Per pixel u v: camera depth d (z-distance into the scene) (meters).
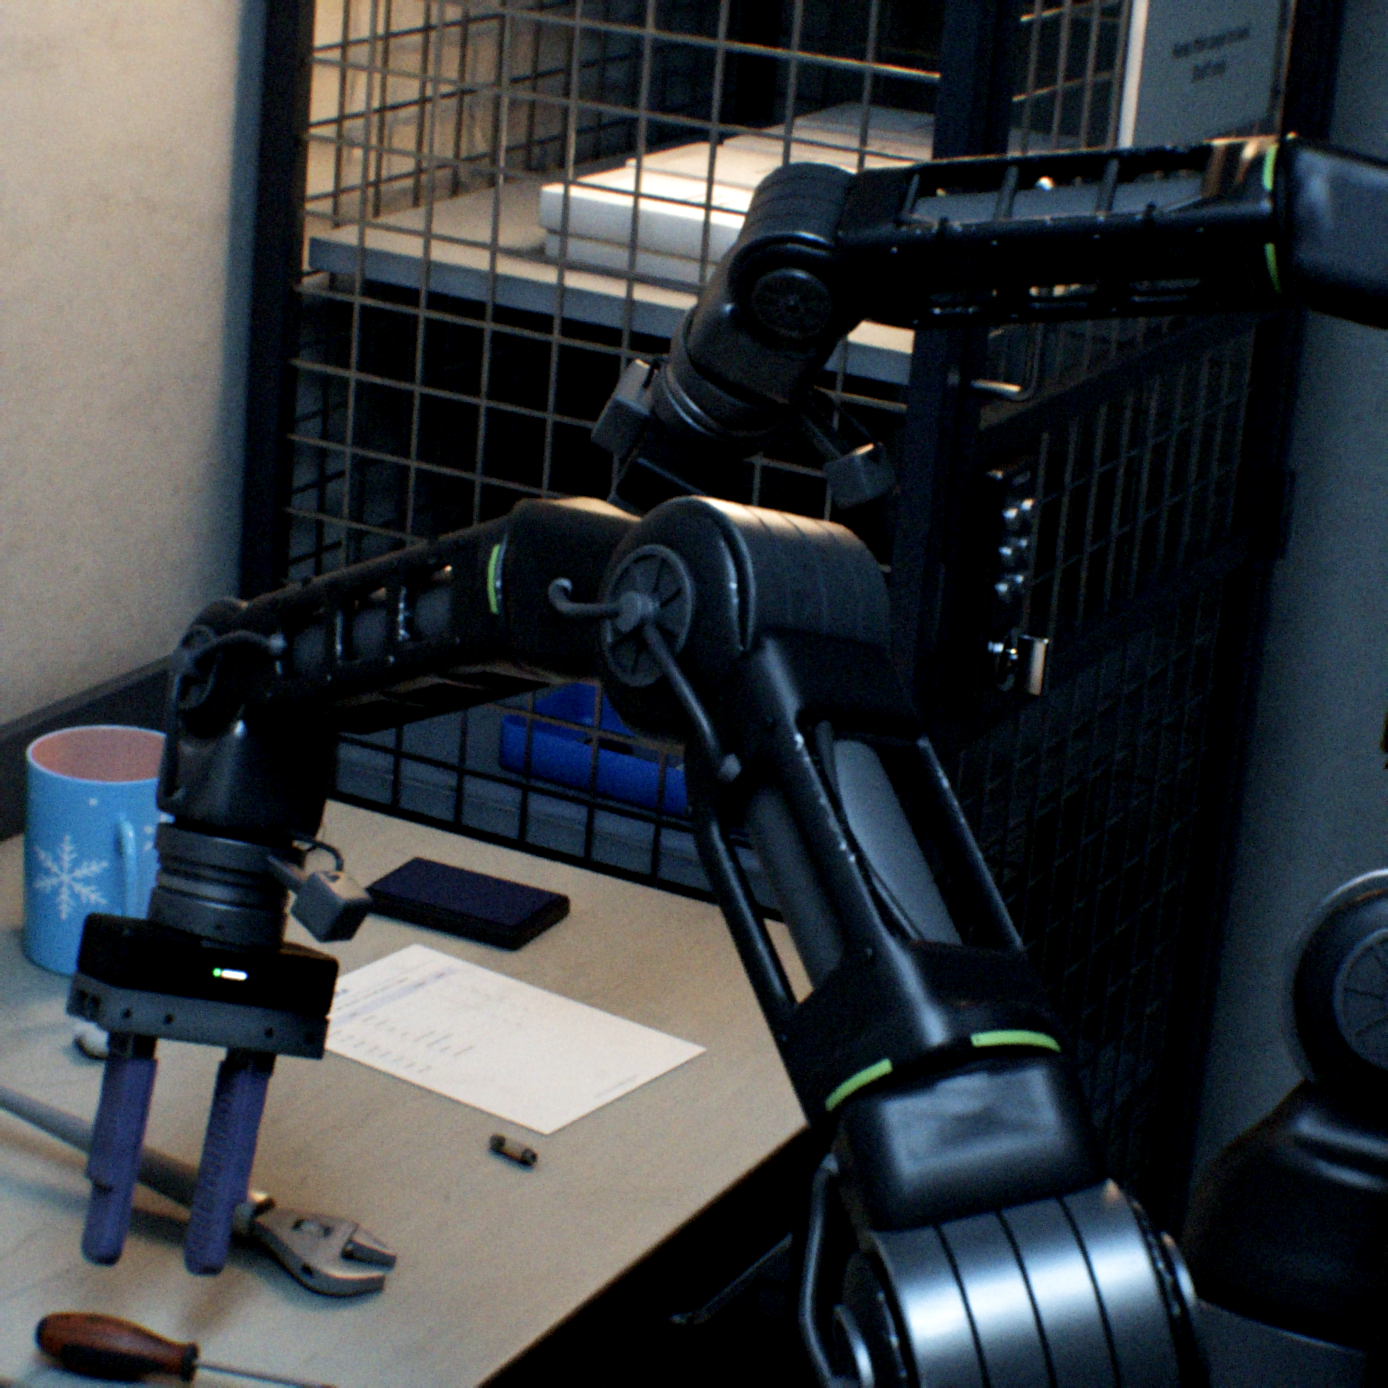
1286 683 3.297
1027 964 1.288
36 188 2.188
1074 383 2.392
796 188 1.665
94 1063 1.967
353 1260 1.779
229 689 1.611
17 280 2.191
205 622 1.633
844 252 1.640
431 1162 1.888
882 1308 1.192
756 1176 1.914
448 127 2.607
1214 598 3.309
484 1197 1.855
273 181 2.373
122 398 2.318
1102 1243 1.195
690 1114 1.968
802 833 1.293
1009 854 3.377
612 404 1.766
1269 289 1.594
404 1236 1.808
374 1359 1.689
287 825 1.631
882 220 1.636
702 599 1.342
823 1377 1.225
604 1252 1.809
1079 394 2.399
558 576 1.430
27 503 2.251
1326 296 1.571
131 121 2.260
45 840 2.053
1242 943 3.382
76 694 2.318
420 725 2.582
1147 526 3.322
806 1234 2.203
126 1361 1.638
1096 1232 1.199
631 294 2.285
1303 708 3.295
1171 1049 2.978
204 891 1.620
